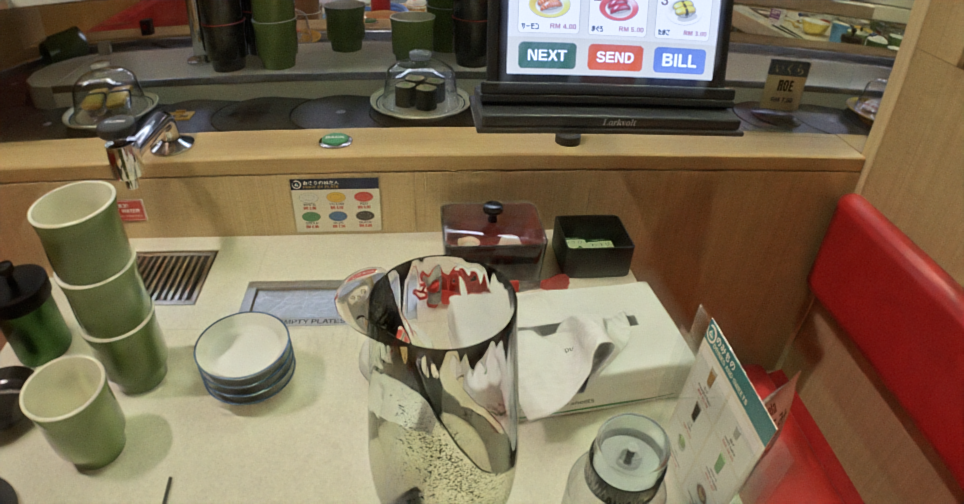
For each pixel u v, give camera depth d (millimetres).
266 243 728
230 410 504
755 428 349
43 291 501
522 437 500
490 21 534
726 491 379
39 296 496
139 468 442
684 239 820
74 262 411
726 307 911
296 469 459
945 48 618
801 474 766
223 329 527
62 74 896
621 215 785
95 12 1463
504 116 539
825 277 809
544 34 542
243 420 496
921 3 647
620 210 780
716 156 747
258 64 930
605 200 768
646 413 526
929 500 636
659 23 548
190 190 693
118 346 465
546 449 490
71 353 542
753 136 807
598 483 342
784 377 982
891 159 729
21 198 668
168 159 670
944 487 614
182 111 823
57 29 1282
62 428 390
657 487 337
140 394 509
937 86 638
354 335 599
